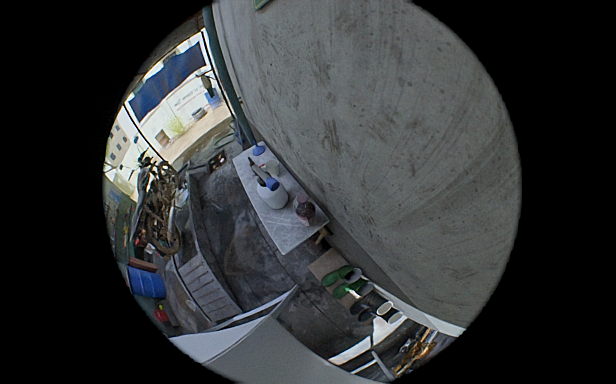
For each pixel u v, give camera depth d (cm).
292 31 10.6
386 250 30.7
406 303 36.8
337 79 13.9
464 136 5.3
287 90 25.3
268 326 28.6
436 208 12.0
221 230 140.5
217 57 32.9
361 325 77.6
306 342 69.6
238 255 125.1
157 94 64.6
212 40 21.2
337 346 63.7
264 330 25.0
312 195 64.7
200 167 190.0
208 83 62.1
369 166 20.4
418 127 9.6
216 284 94.9
